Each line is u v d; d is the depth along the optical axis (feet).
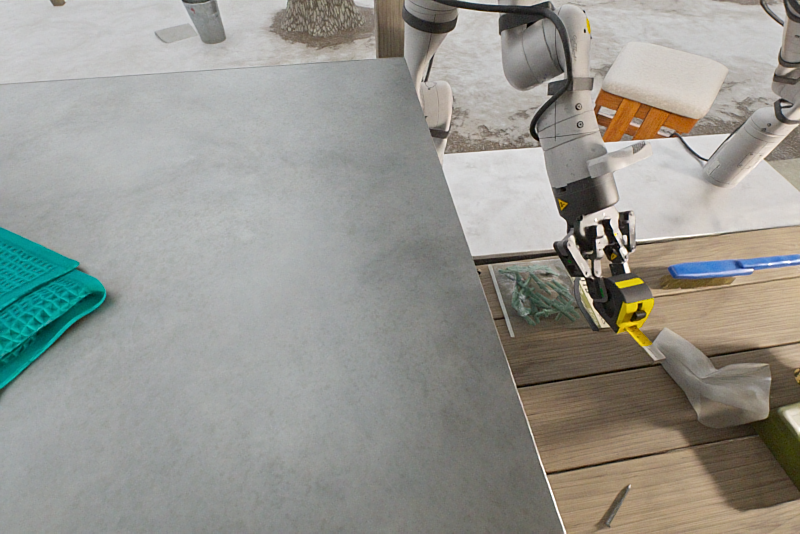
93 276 0.841
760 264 2.311
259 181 1.038
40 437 0.639
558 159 1.489
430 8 1.835
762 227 3.090
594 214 1.548
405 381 0.701
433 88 2.348
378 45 4.096
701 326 2.298
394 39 4.069
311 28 10.693
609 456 1.859
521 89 1.557
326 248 0.894
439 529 0.565
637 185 3.395
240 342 0.747
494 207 3.214
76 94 1.308
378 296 0.814
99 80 1.367
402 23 3.950
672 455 1.864
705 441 1.903
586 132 1.429
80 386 0.692
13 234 0.891
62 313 0.752
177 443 0.634
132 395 0.682
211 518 0.571
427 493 0.593
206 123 1.205
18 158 1.093
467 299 0.810
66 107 1.257
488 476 0.607
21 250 0.862
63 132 1.171
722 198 3.297
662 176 3.472
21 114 1.231
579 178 1.460
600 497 1.754
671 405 2.011
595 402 2.018
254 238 0.912
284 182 1.036
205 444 0.634
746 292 2.450
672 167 3.552
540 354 2.182
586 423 1.953
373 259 0.875
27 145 1.130
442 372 0.712
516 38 1.462
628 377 2.102
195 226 0.935
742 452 1.873
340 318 0.780
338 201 0.991
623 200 3.275
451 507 0.582
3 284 0.785
